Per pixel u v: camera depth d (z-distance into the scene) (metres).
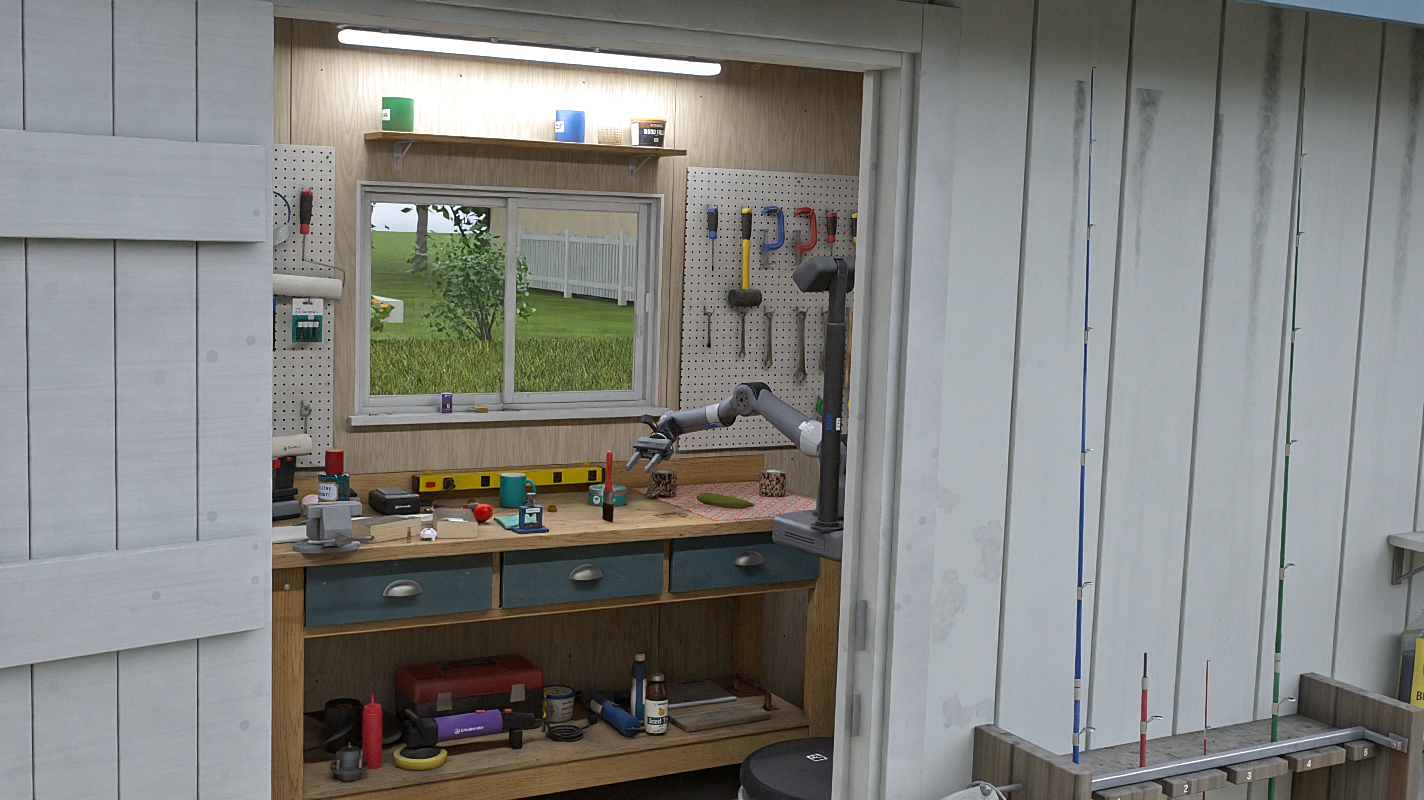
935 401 2.340
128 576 1.687
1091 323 2.495
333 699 4.330
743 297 4.950
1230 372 2.662
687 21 2.067
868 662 2.371
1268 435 2.725
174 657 1.754
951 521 2.401
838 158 5.179
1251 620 2.758
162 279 1.699
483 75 4.548
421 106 4.468
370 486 4.501
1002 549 2.458
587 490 4.843
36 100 1.593
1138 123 2.496
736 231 4.993
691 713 4.654
